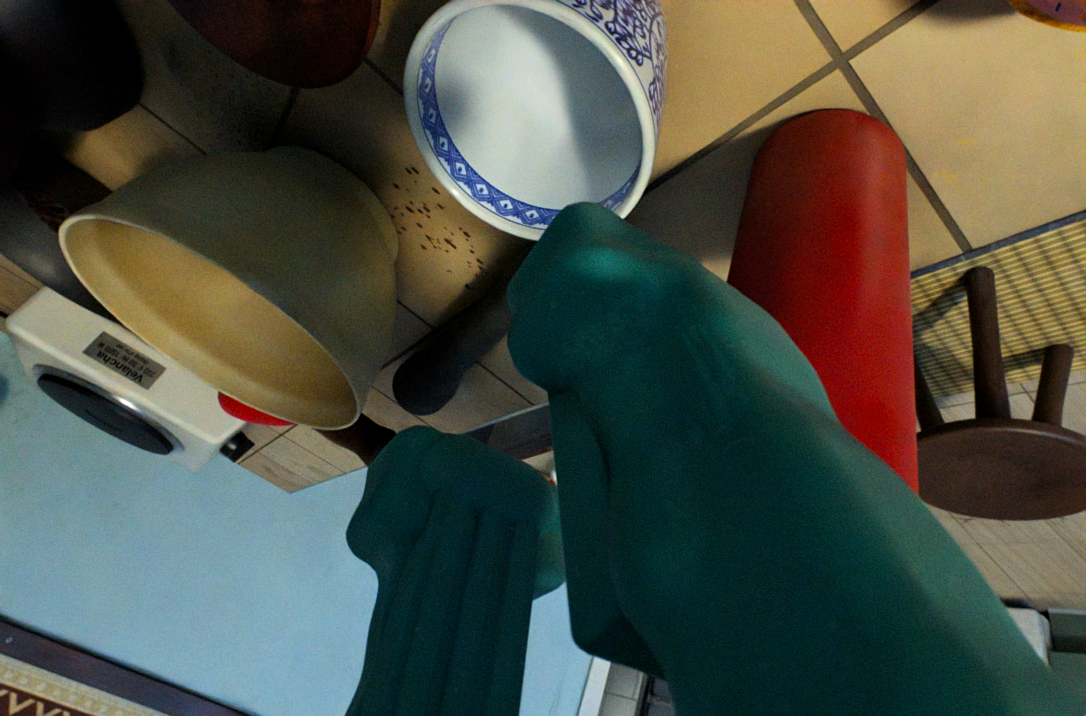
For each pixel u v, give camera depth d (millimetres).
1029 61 176
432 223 328
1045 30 169
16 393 1017
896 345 146
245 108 307
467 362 370
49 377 614
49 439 1027
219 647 1096
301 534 1239
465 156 213
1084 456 818
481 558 69
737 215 254
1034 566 1673
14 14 254
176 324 345
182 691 1031
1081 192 199
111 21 281
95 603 1005
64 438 1040
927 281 1060
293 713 1140
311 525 1256
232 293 367
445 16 157
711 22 198
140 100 332
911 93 193
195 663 1067
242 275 232
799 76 201
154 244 323
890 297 154
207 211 240
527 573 73
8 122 261
